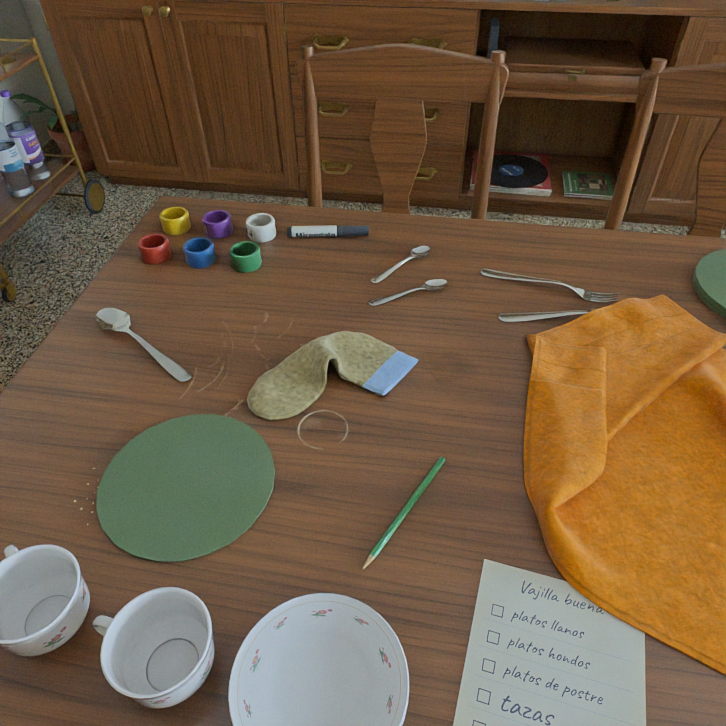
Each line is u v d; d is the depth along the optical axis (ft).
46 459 2.262
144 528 2.035
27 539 2.026
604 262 3.119
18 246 7.795
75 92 7.850
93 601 1.871
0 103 8.440
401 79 3.824
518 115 8.555
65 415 2.417
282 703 1.596
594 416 2.324
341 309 2.872
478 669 1.715
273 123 7.721
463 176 8.392
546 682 1.689
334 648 1.694
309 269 3.105
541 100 8.366
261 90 7.437
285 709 1.585
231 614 1.837
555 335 2.711
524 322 2.789
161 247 3.111
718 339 2.626
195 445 2.284
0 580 1.752
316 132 4.104
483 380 2.527
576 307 2.862
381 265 3.123
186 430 2.337
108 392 2.504
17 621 1.791
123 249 3.256
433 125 7.382
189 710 1.651
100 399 2.476
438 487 2.154
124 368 2.604
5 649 1.663
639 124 3.747
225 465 2.216
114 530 2.031
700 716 1.625
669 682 1.687
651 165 7.284
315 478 2.187
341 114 7.353
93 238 7.909
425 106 7.241
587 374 2.493
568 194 7.935
